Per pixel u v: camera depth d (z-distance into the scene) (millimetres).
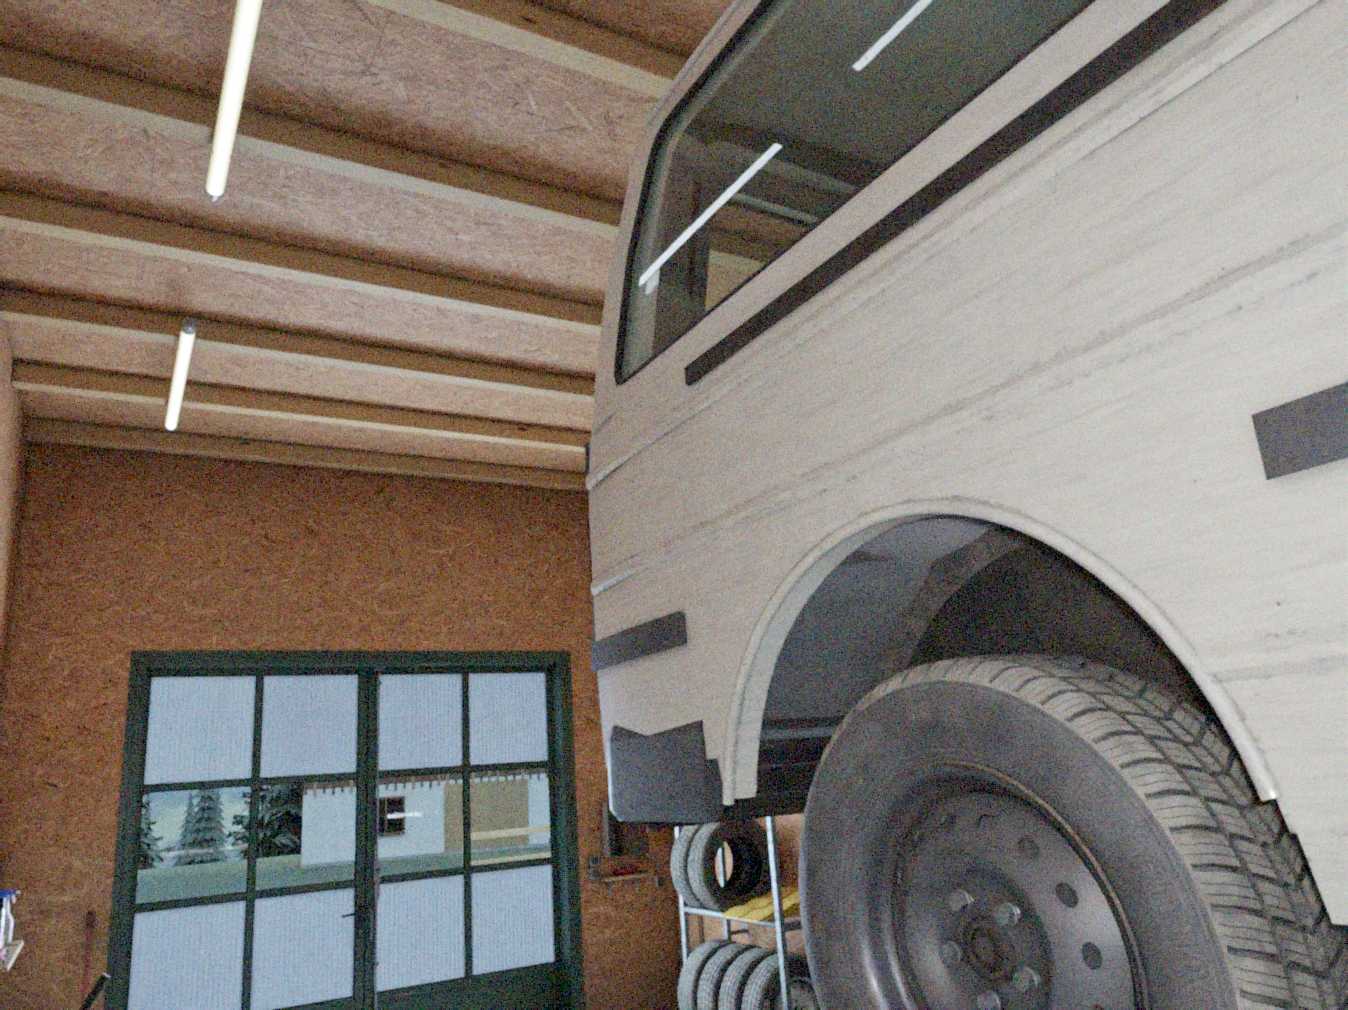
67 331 5002
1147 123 889
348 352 5309
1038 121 992
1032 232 992
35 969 5749
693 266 2087
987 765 1062
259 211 4094
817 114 2209
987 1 1933
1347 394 716
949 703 1086
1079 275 938
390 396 6117
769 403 1380
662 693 1594
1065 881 990
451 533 7759
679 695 1547
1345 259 732
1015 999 1047
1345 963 860
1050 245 971
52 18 3025
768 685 1423
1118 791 906
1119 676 1055
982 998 1062
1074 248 946
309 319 5054
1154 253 870
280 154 3553
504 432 6665
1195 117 847
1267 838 884
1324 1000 832
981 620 1402
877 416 1178
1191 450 829
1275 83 788
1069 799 954
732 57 1818
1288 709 752
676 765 1538
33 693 6098
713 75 1862
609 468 1821
